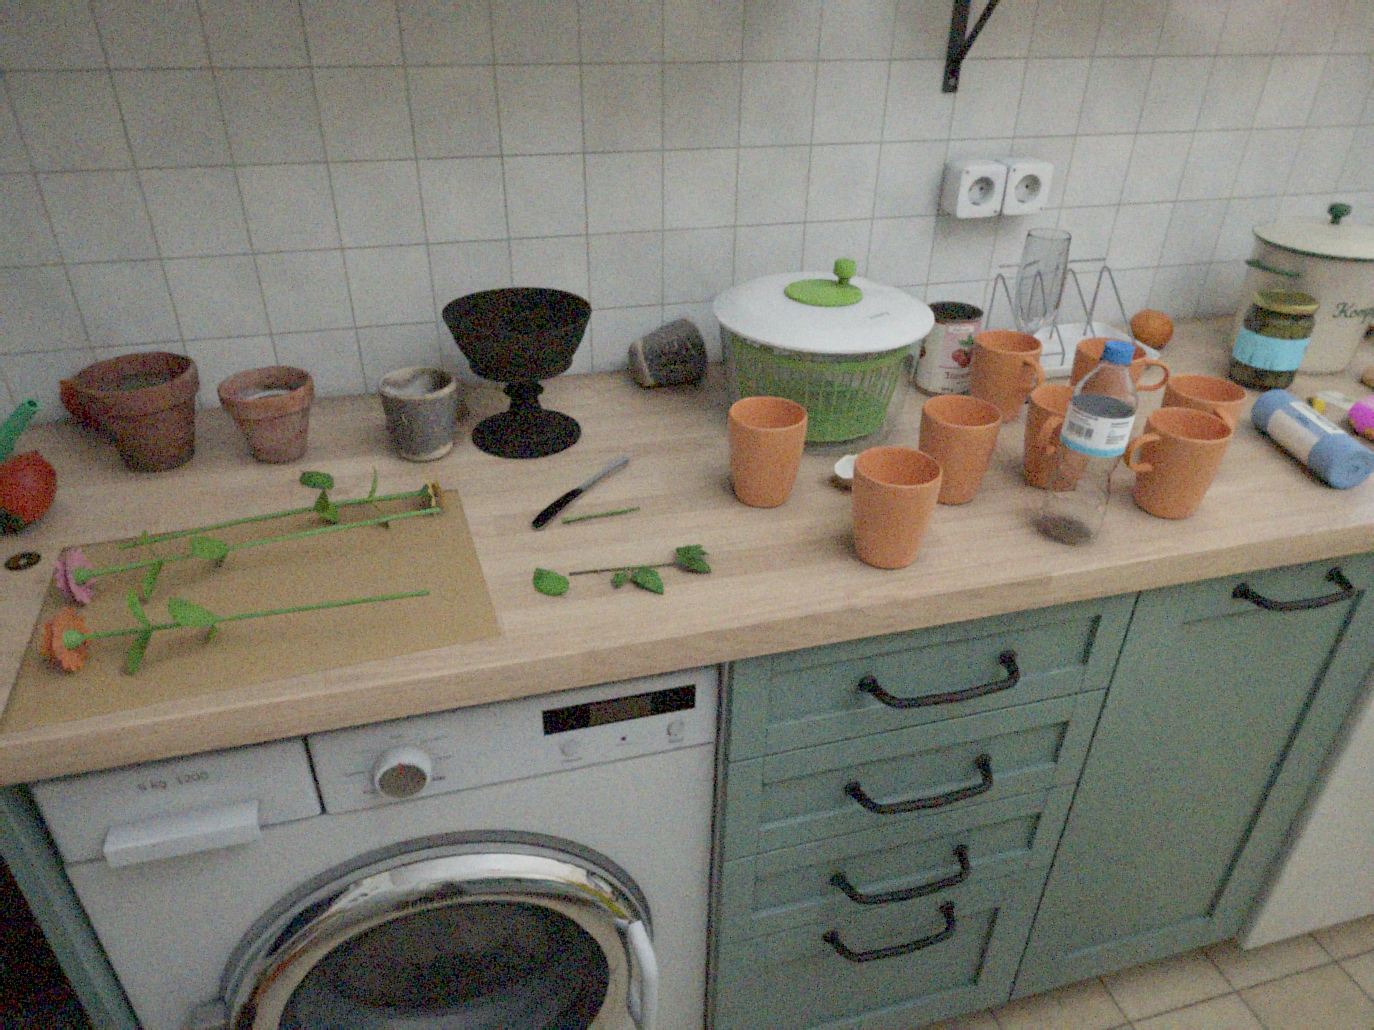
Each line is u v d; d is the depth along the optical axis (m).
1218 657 1.114
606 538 0.966
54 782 0.791
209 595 0.871
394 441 1.140
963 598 0.909
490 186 1.167
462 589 0.886
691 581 0.904
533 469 1.087
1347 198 1.532
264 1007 0.928
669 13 1.124
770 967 1.186
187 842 0.823
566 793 0.961
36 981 1.467
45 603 0.857
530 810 0.959
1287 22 1.347
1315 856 1.382
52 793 0.792
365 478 1.062
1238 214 1.490
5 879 1.414
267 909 0.929
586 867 0.992
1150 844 1.286
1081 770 1.147
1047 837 1.194
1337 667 1.178
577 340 1.072
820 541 0.968
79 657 0.787
